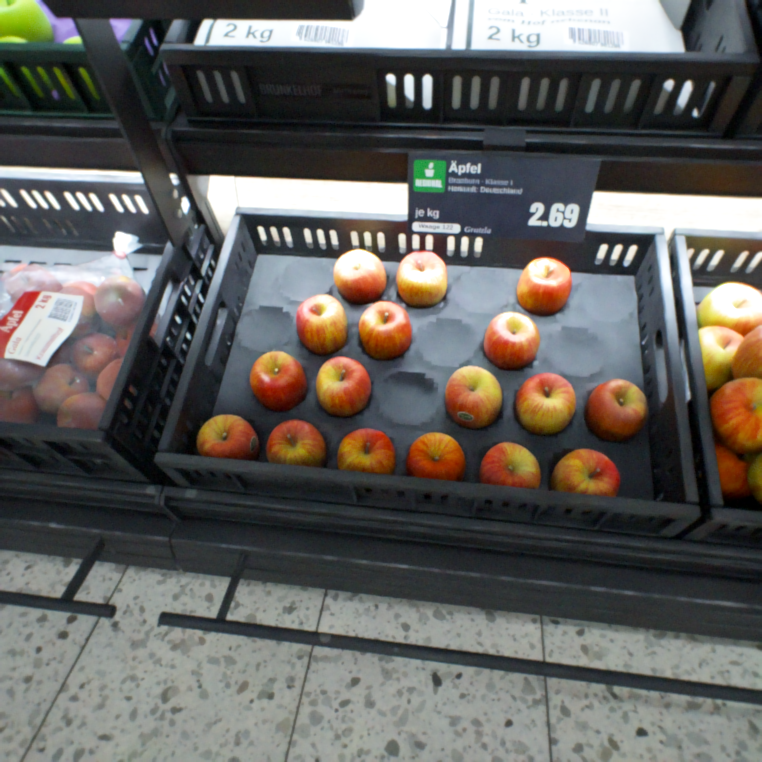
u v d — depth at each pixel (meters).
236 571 0.772
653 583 0.741
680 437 0.669
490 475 0.704
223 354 0.851
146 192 0.867
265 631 0.705
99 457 0.728
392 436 0.787
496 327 0.797
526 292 0.844
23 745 0.706
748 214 0.851
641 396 0.738
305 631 0.705
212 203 0.956
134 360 0.709
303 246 0.927
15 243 1.013
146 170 0.666
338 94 0.670
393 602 0.846
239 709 0.735
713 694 0.647
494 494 0.651
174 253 0.787
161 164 0.698
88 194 0.886
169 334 0.812
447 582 0.768
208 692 0.752
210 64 0.647
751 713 0.726
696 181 0.676
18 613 0.838
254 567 0.812
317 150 0.701
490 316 0.868
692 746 0.698
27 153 0.768
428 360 0.838
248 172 0.749
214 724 0.722
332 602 0.847
